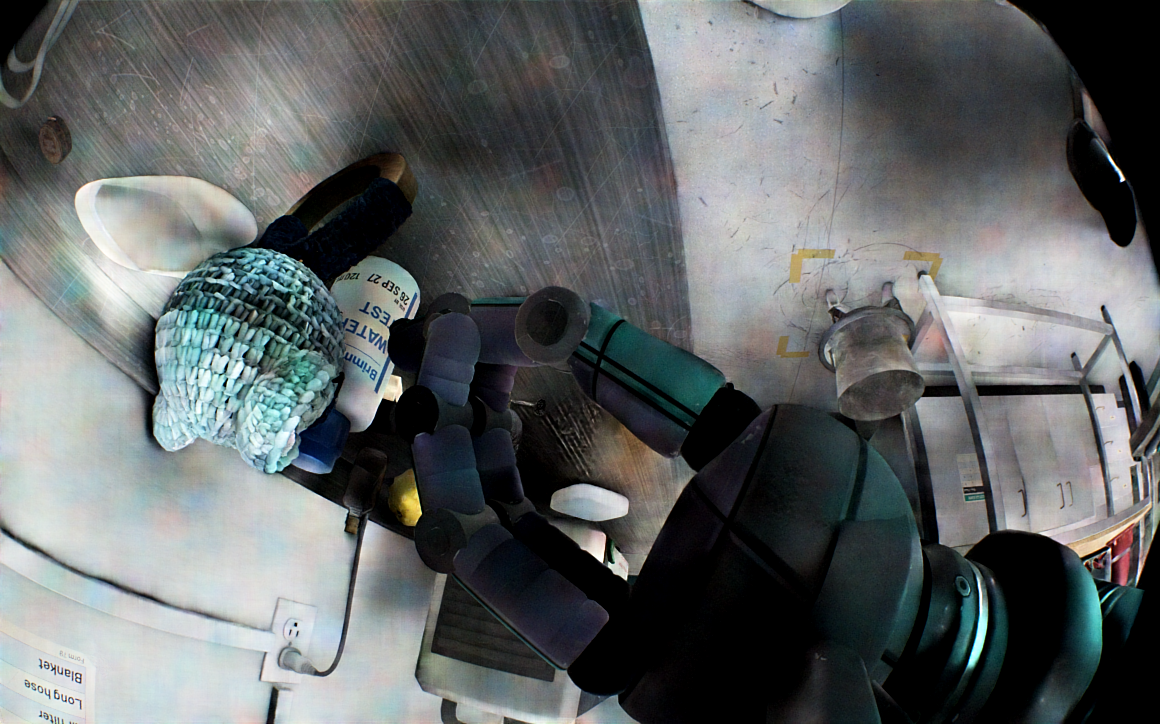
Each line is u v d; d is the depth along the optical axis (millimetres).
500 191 163
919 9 345
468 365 76
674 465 375
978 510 1003
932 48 409
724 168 900
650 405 61
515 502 85
